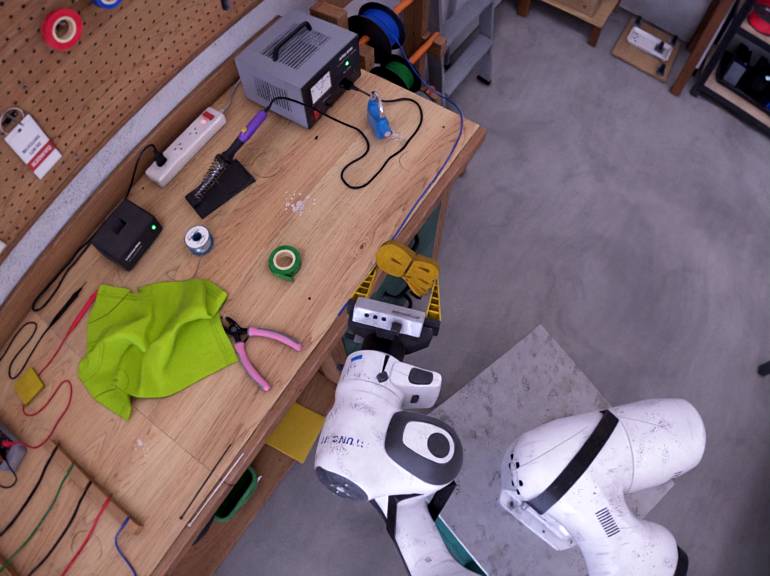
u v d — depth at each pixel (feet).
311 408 5.010
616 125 7.401
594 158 7.145
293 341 3.061
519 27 8.231
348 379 2.147
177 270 3.297
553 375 3.164
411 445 1.974
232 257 3.330
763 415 5.664
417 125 3.736
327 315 3.176
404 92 3.865
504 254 6.546
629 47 8.040
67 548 2.595
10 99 2.266
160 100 3.406
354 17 3.969
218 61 3.696
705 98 7.725
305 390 5.078
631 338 6.105
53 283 3.266
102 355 3.014
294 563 5.152
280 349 3.094
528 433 1.915
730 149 7.302
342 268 3.296
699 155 7.226
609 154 7.179
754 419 5.650
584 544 1.752
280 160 3.621
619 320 6.197
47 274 3.192
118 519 2.619
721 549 5.049
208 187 3.372
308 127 3.683
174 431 2.897
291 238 3.380
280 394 2.992
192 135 3.597
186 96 3.591
